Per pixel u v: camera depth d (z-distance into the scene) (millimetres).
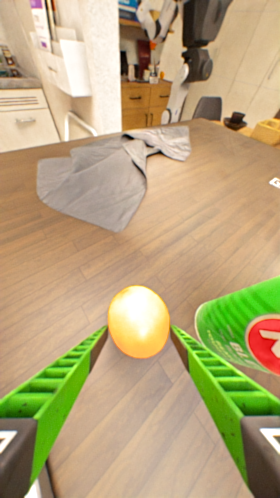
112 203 286
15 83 860
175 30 1569
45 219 250
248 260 237
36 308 171
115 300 134
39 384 60
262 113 1638
